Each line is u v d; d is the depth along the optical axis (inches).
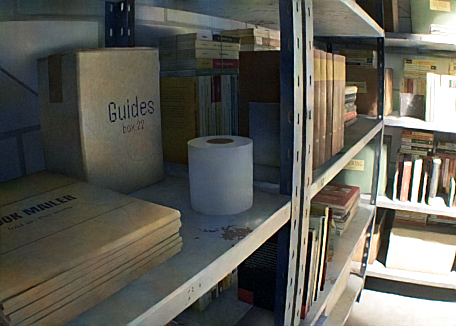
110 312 11.54
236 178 20.44
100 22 28.15
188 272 14.60
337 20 42.22
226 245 17.05
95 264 11.89
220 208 20.63
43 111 22.27
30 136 23.83
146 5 31.33
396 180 64.85
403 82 68.48
